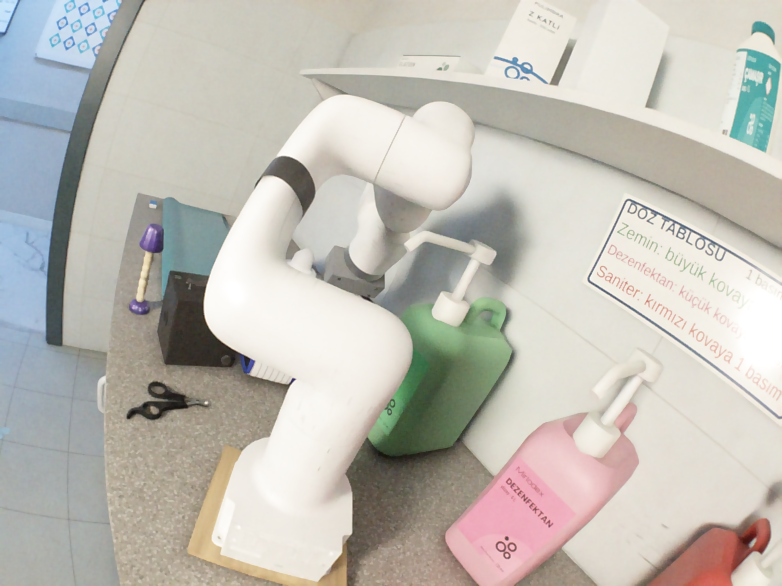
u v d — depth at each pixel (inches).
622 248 21.20
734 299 15.02
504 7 31.89
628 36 15.85
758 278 13.91
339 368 10.65
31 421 37.00
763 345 13.14
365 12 56.56
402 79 28.69
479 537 15.79
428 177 13.95
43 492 29.58
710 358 15.67
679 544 13.77
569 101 16.27
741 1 12.95
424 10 42.83
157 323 23.92
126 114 45.63
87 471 37.57
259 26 49.66
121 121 45.68
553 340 24.21
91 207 48.80
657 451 16.99
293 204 12.14
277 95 57.38
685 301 17.49
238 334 10.43
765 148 10.67
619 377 10.49
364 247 23.34
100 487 36.88
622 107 13.97
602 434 13.45
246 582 11.23
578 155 24.60
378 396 11.14
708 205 16.33
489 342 22.65
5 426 32.51
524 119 23.74
